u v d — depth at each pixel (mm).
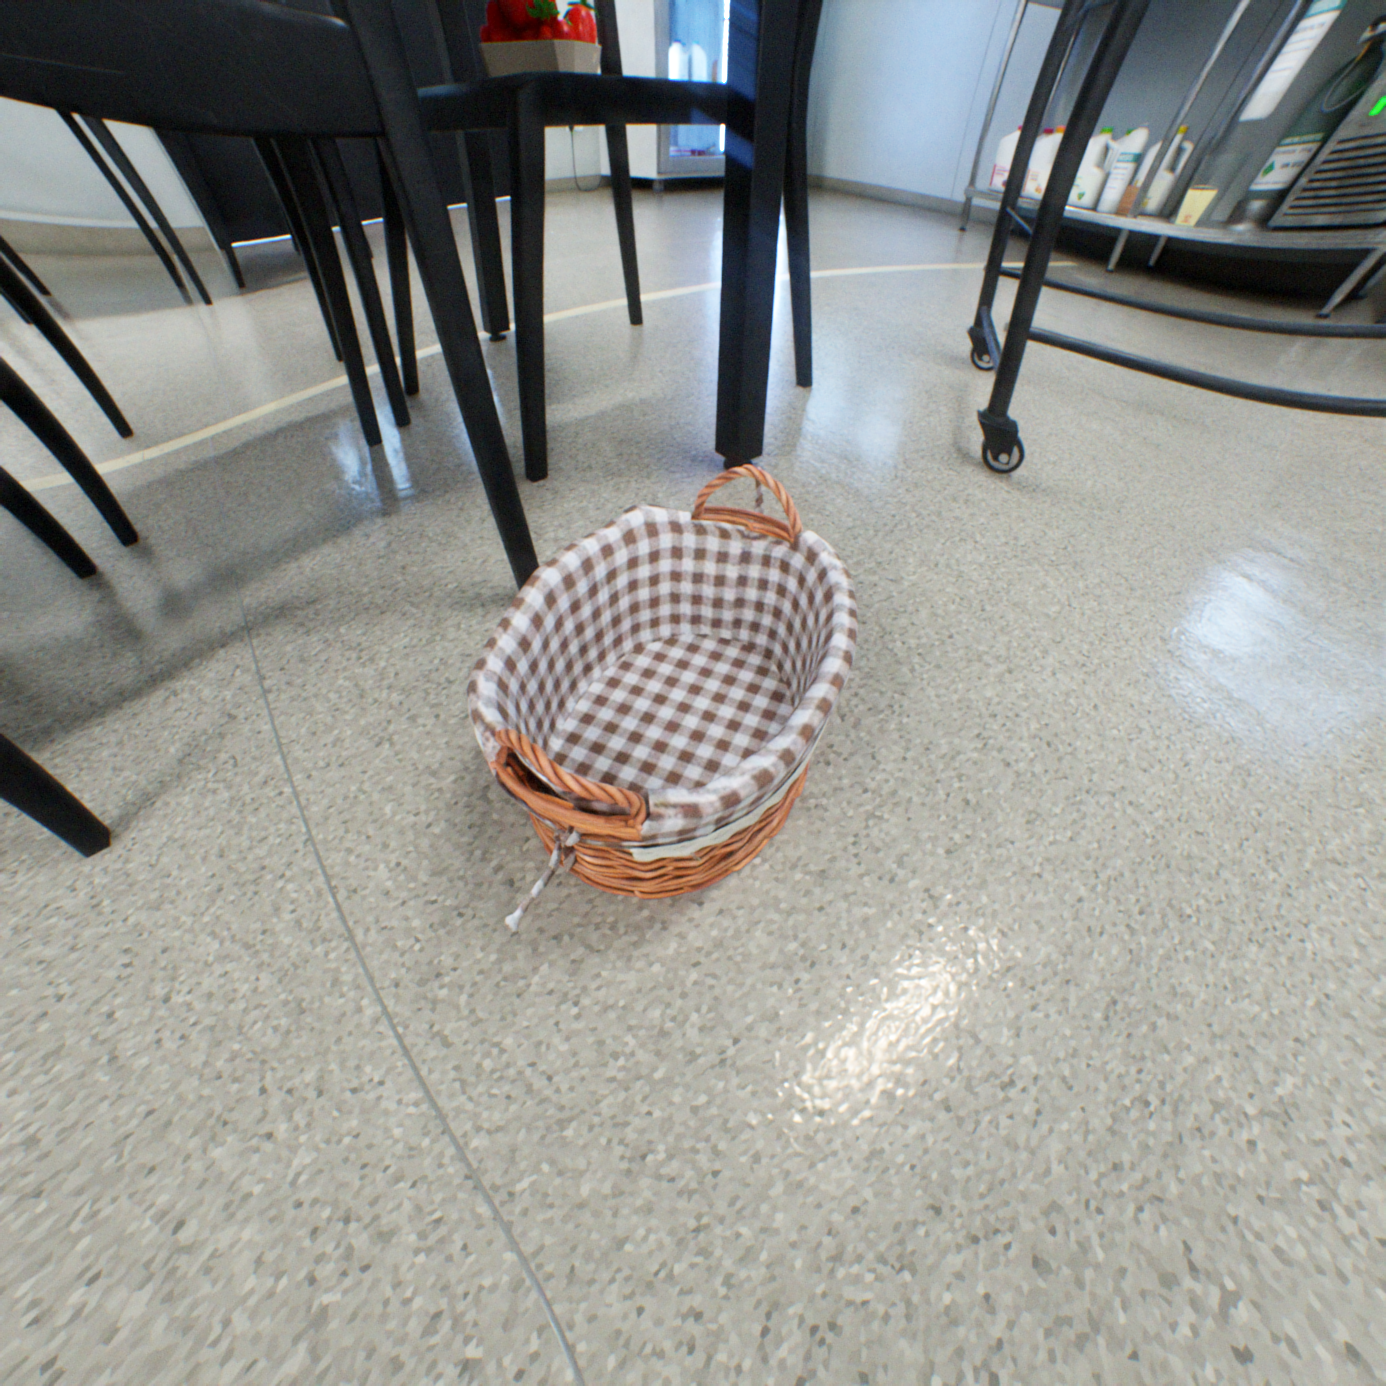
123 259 2370
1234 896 414
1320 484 935
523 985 382
